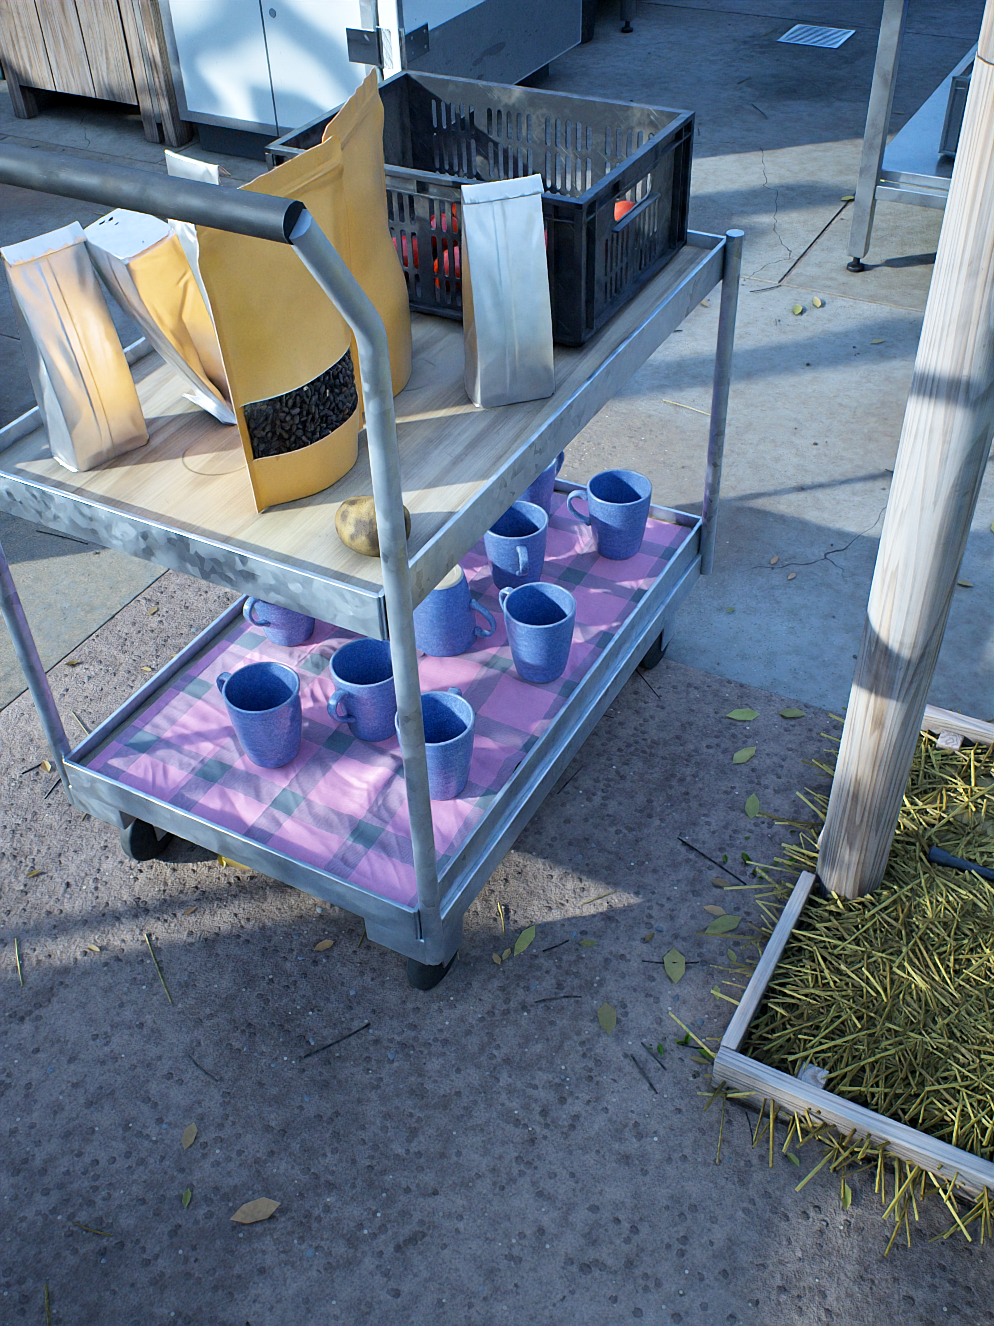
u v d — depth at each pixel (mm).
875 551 2192
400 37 3174
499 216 1275
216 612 2123
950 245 1072
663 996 1547
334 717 1530
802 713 1899
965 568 2149
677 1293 1289
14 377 2744
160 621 2110
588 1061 1485
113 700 1971
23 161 908
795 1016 1477
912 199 2833
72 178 891
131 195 873
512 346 1331
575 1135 1418
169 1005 1560
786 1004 1492
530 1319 1274
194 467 1302
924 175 2827
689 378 2649
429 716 1527
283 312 1154
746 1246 1322
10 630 1446
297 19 3280
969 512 1227
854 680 1405
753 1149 1400
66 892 1696
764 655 2003
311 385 1206
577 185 3429
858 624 2051
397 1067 1487
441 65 3370
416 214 1455
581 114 1592
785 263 3036
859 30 4356
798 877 1621
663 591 1827
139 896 1687
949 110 2828
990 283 1069
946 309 1101
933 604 1287
